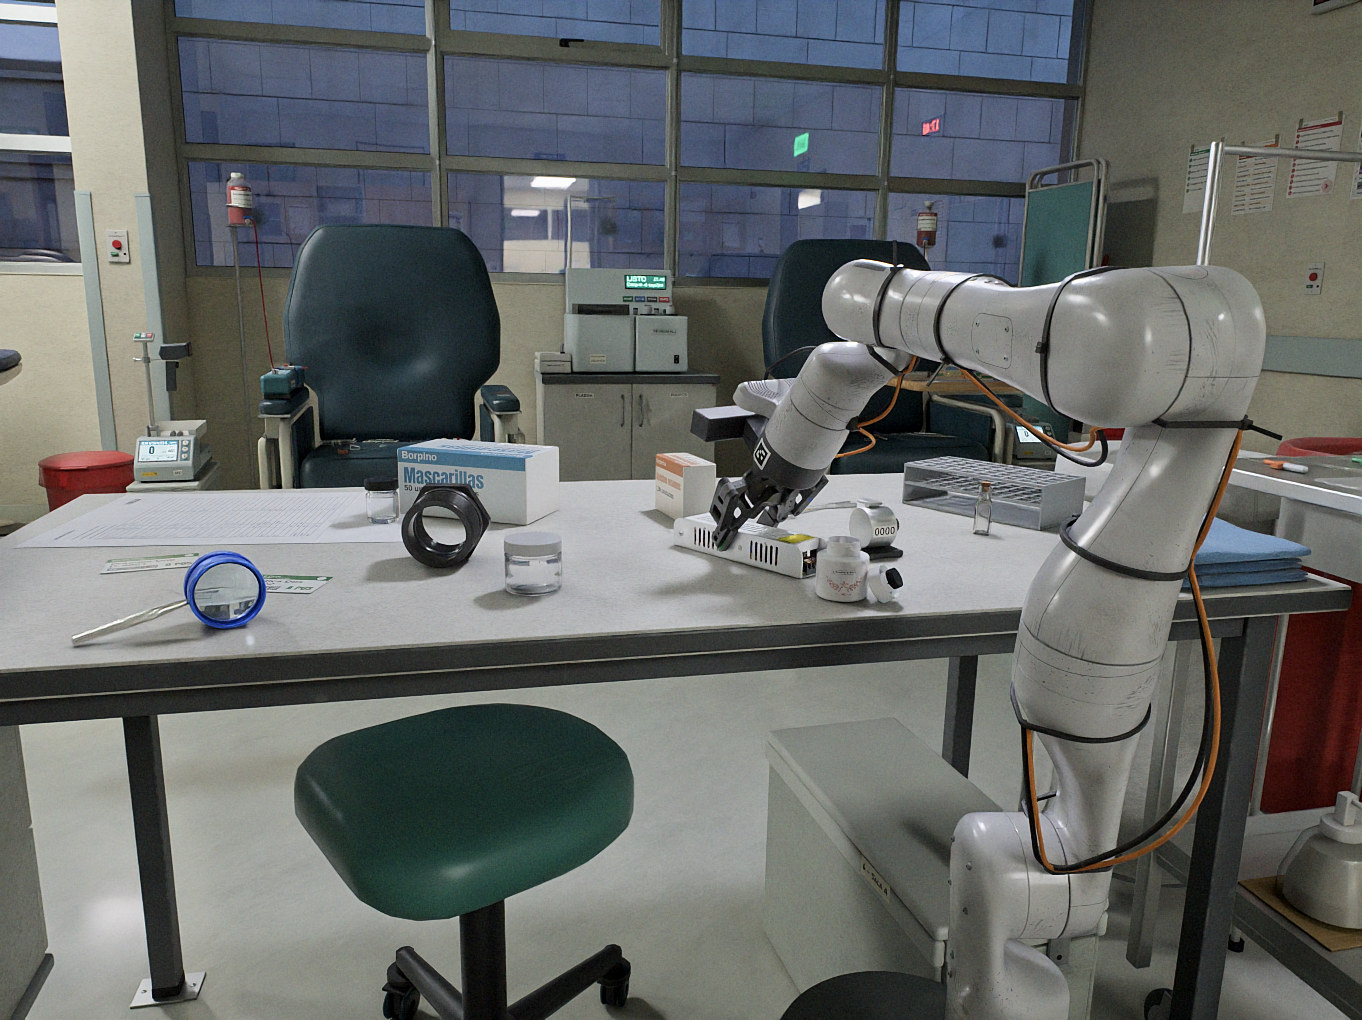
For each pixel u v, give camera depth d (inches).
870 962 48.31
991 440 152.74
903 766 56.18
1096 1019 56.18
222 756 86.35
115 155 145.54
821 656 36.46
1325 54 143.53
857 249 163.90
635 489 56.76
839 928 51.74
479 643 31.41
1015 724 95.67
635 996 57.42
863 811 51.12
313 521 47.26
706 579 38.61
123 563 39.33
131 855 70.95
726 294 188.48
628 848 72.91
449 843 37.27
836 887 51.89
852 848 49.25
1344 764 66.05
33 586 36.25
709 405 173.95
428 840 37.36
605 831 40.96
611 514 50.04
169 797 79.19
